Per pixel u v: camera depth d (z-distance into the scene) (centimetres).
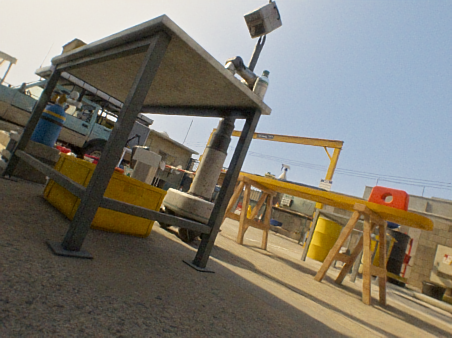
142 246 117.6
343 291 200.1
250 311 86.3
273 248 346.6
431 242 839.4
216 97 129.5
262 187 292.8
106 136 871.9
